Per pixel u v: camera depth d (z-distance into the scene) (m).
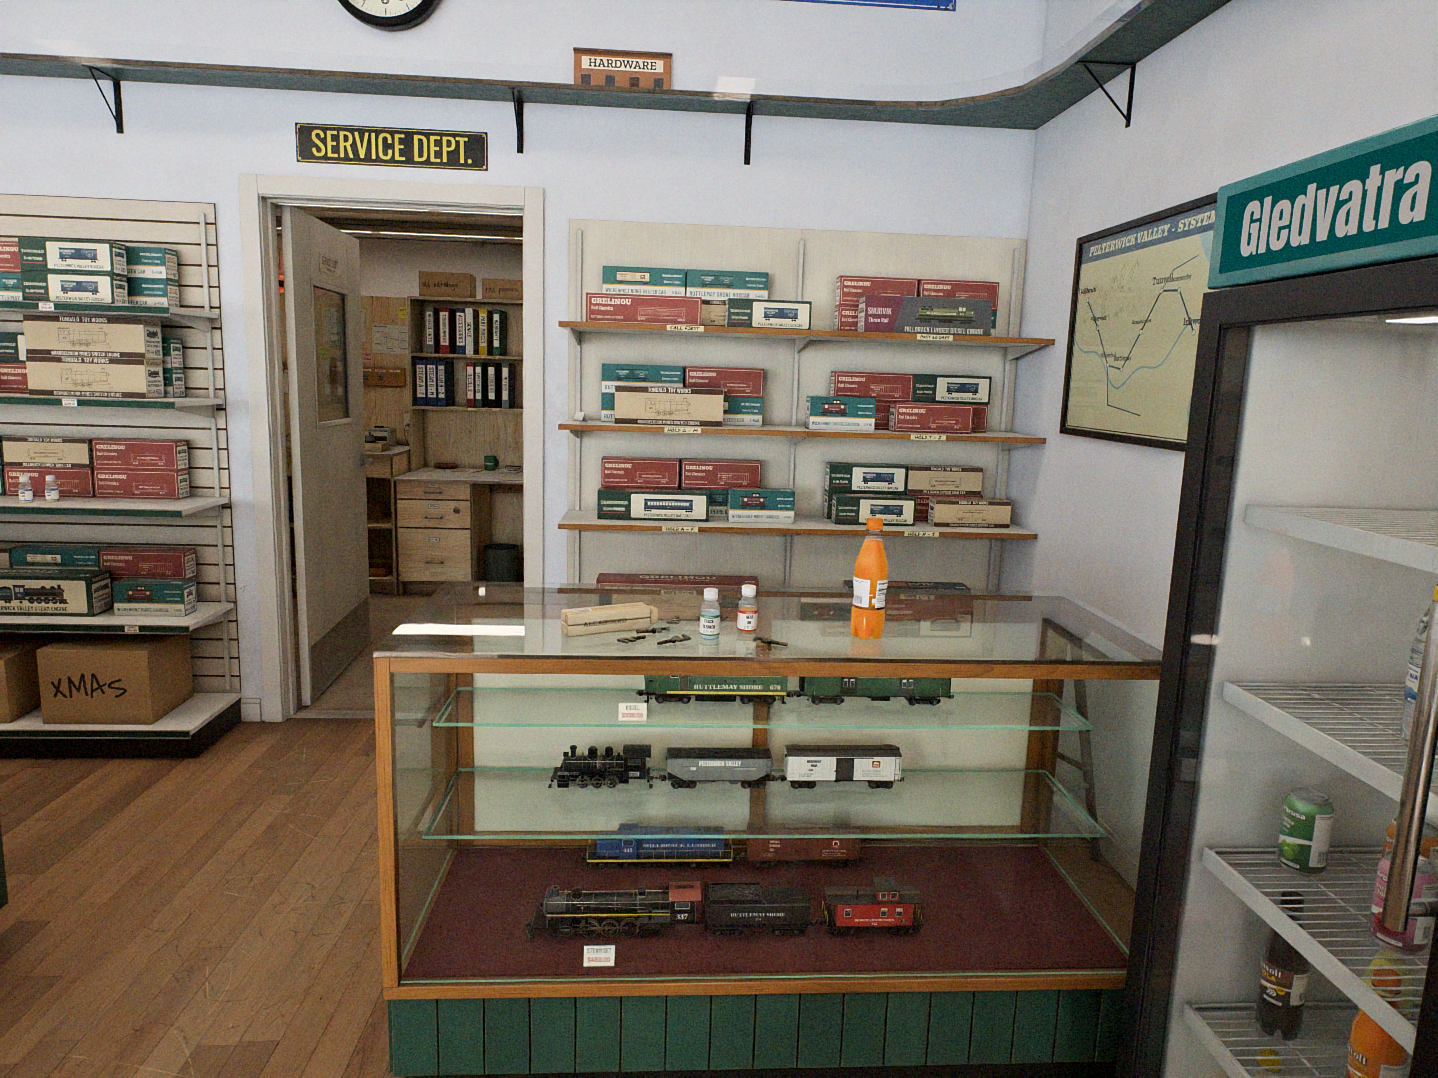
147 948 2.245
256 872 2.596
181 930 2.321
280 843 2.755
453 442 6.237
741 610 1.766
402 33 3.320
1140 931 1.512
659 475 3.521
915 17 3.429
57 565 3.424
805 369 3.598
